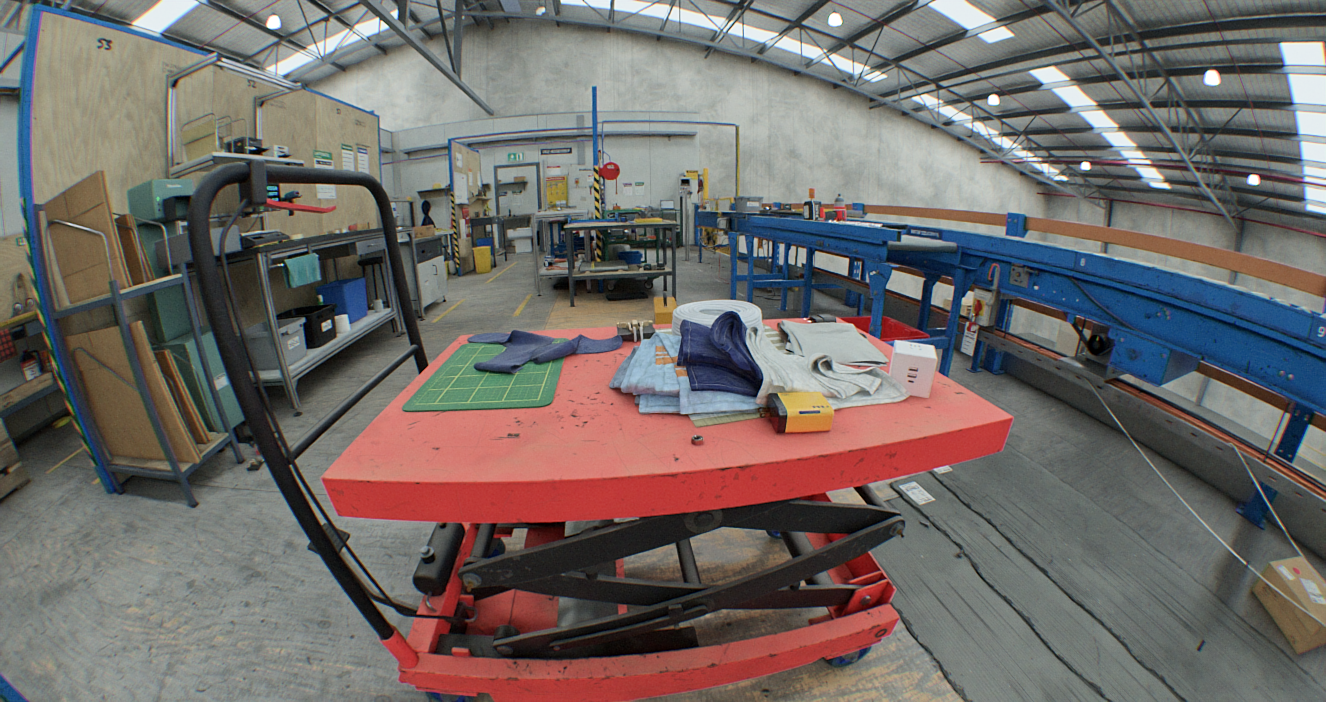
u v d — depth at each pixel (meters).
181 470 0.903
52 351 0.588
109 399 0.777
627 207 9.161
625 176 8.924
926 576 0.873
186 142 1.144
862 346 0.693
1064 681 0.482
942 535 1.002
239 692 0.443
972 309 1.630
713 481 0.407
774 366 0.515
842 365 0.599
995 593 0.767
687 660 0.562
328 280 2.757
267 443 0.352
